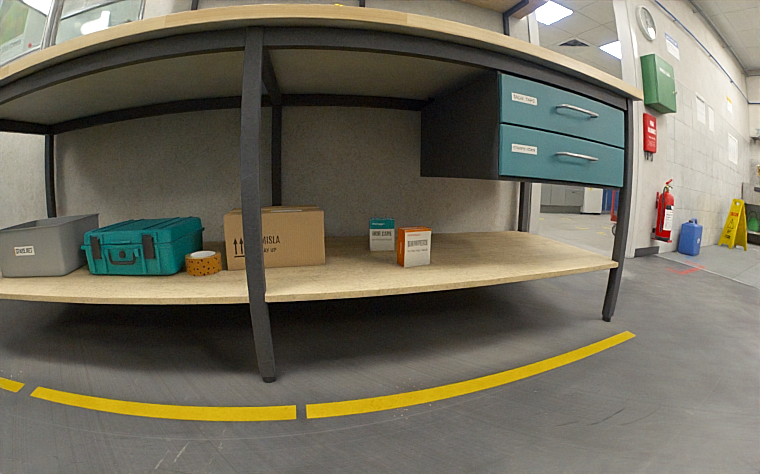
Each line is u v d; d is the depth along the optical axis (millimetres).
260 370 731
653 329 926
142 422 514
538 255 1101
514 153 786
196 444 499
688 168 2124
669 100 1700
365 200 1444
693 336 813
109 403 535
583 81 811
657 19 1734
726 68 2245
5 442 263
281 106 1207
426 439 577
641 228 2009
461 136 982
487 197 1594
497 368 823
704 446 365
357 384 767
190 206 1252
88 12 880
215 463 464
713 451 339
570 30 3690
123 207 1161
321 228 940
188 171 1221
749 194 2613
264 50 662
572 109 772
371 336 1024
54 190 995
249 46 584
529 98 767
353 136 1375
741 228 2277
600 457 453
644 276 1562
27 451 286
